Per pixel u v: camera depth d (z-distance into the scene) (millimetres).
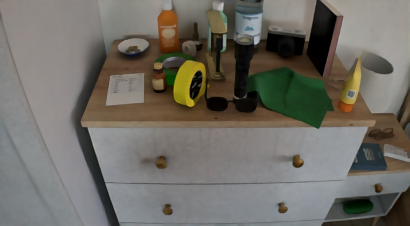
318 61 1012
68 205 832
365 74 1064
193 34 1083
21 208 869
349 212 1399
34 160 713
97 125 841
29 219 909
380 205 1448
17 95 588
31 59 629
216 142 896
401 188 1245
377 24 1130
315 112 864
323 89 944
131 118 842
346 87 827
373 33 1156
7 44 530
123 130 863
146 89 937
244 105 851
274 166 966
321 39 975
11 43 542
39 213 881
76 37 891
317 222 1195
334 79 982
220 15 960
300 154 934
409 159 1171
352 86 811
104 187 1180
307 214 1152
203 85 905
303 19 1128
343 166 977
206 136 881
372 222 1486
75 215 877
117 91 927
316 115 855
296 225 1201
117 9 1096
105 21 1124
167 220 1156
